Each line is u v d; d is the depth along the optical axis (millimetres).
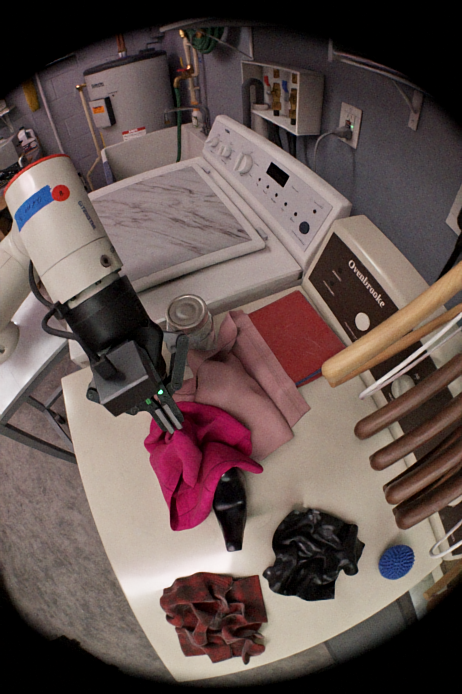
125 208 800
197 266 666
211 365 472
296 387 532
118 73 975
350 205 532
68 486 1317
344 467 462
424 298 172
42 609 941
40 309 799
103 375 210
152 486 471
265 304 626
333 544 385
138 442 509
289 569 359
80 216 228
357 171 585
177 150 1458
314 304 621
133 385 206
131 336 291
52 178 204
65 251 225
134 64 953
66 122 1459
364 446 474
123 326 263
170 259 675
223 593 354
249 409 483
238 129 756
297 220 640
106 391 207
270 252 697
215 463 395
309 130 609
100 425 527
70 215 221
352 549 355
